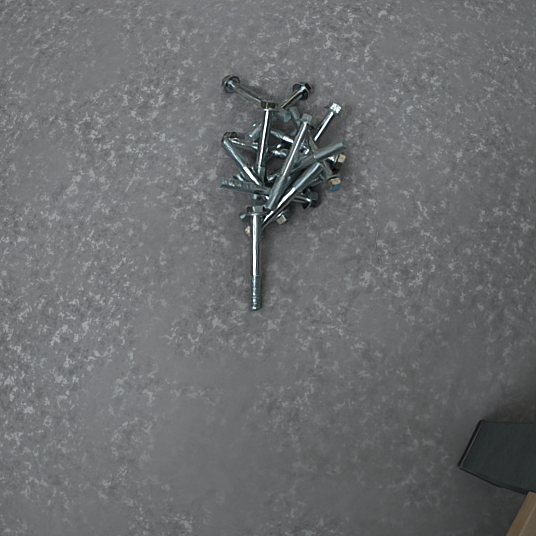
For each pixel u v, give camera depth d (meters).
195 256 0.553
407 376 0.523
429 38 0.592
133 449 0.520
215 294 0.545
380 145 0.568
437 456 0.507
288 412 0.521
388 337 0.531
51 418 0.528
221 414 0.523
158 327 0.541
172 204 0.565
